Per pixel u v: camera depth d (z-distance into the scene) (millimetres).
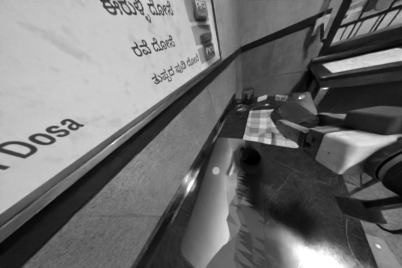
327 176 296
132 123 214
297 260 216
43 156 130
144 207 282
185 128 385
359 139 92
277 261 224
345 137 99
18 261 129
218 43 487
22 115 115
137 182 254
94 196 188
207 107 510
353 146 91
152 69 233
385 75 476
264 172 367
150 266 294
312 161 337
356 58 584
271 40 750
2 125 107
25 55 111
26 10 108
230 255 253
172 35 265
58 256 160
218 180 405
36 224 137
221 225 301
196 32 343
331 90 801
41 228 140
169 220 352
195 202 376
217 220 313
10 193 115
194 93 394
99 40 157
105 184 200
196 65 369
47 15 119
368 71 482
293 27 658
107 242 216
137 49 202
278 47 763
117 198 220
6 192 113
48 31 121
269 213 284
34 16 112
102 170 188
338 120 157
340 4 535
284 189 311
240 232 276
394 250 561
